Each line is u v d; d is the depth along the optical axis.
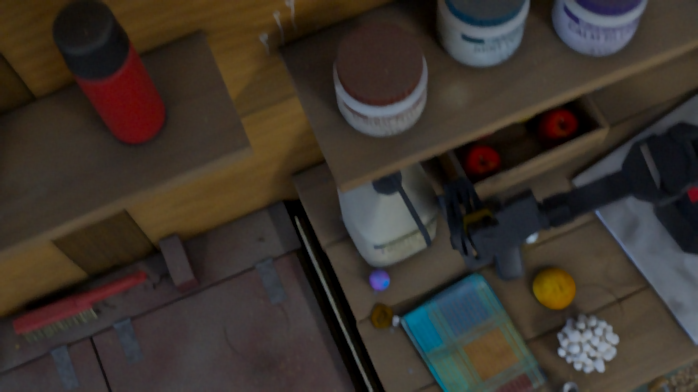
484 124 1.438
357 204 1.733
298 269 2.024
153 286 2.022
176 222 1.948
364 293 1.883
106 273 2.037
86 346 1.992
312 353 1.972
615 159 1.926
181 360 1.977
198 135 1.309
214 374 1.966
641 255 1.867
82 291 2.027
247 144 1.302
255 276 2.023
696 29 1.472
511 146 1.948
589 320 1.779
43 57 1.258
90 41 1.061
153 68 1.341
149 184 1.291
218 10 1.336
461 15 1.354
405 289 1.882
